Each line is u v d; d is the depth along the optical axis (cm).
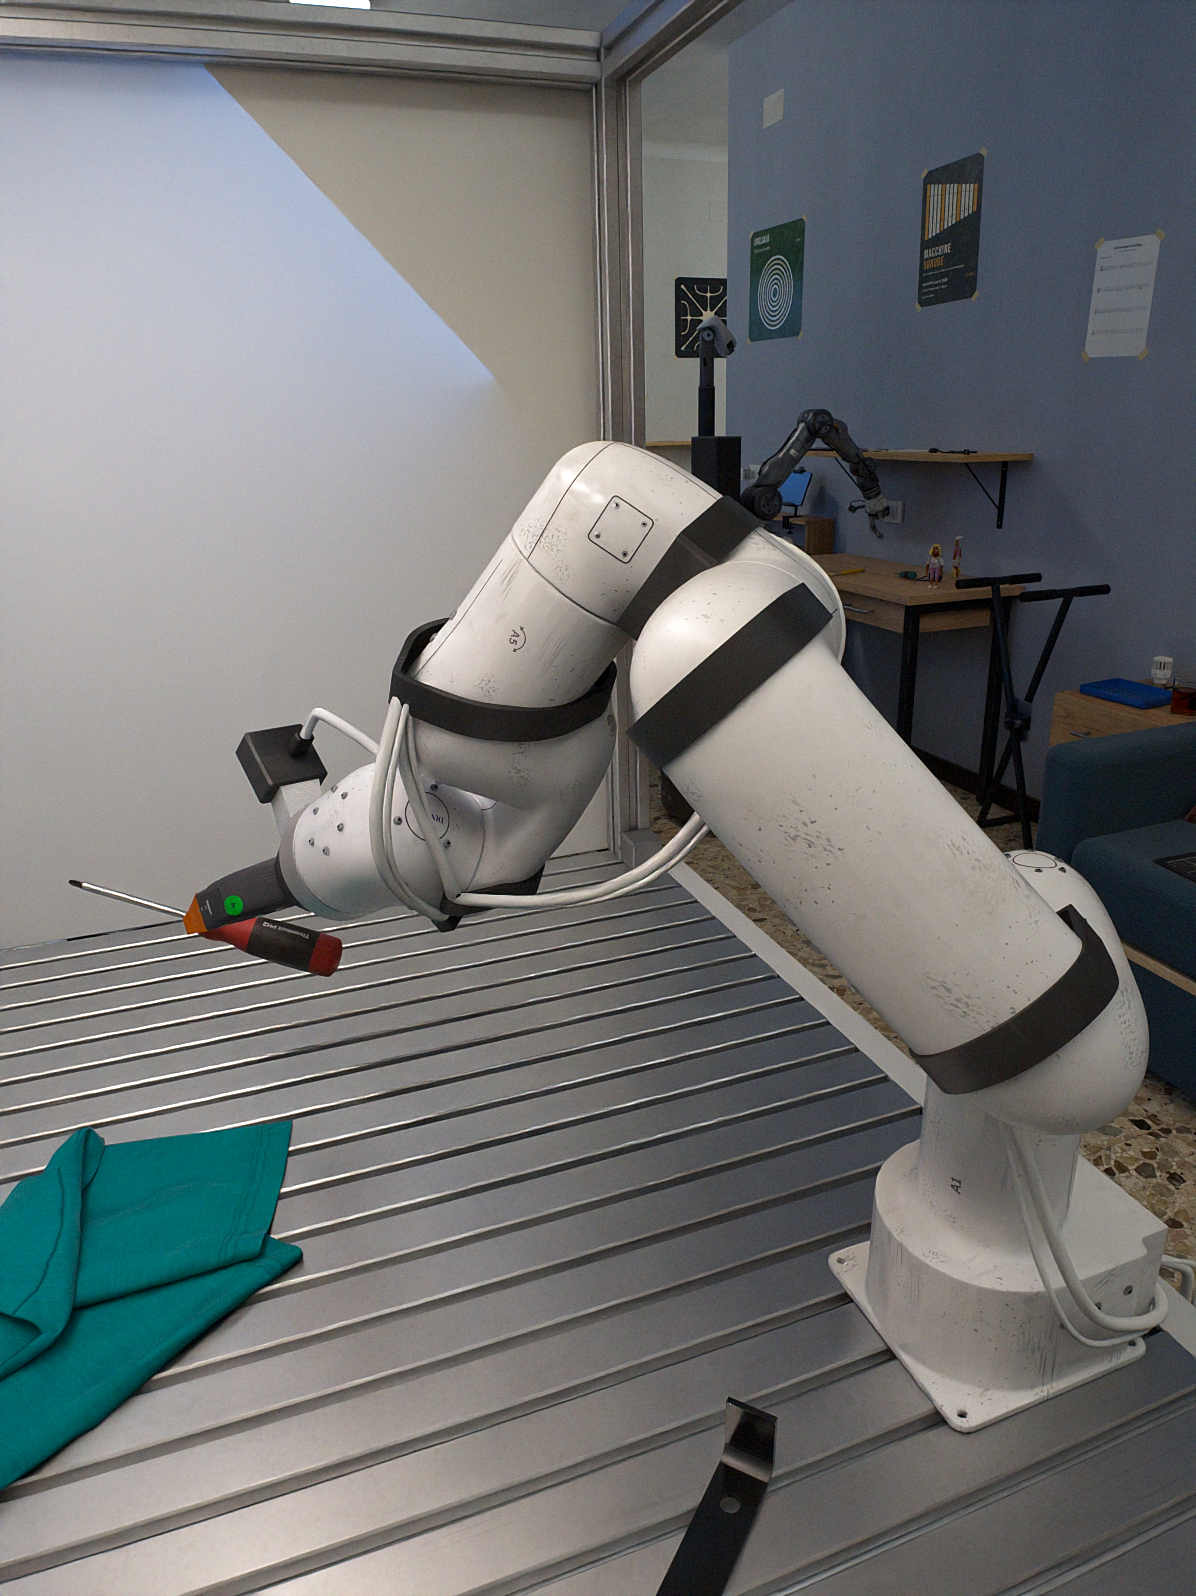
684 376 636.2
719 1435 51.9
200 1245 63.2
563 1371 55.8
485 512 107.9
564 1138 74.5
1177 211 253.7
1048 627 316.0
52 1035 88.8
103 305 90.3
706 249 617.0
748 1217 66.5
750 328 452.0
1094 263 279.6
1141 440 274.5
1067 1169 51.7
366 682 108.9
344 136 92.8
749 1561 45.8
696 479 48.1
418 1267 63.2
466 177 97.4
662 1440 52.6
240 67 88.3
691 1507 48.4
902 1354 55.5
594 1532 47.3
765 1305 59.7
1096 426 287.7
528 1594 44.7
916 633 315.1
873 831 37.3
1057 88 281.3
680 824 338.6
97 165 86.9
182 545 98.6
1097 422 287.2
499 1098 79.2
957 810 37.9
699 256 616.8
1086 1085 38.6
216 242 91.9
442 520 106.6
